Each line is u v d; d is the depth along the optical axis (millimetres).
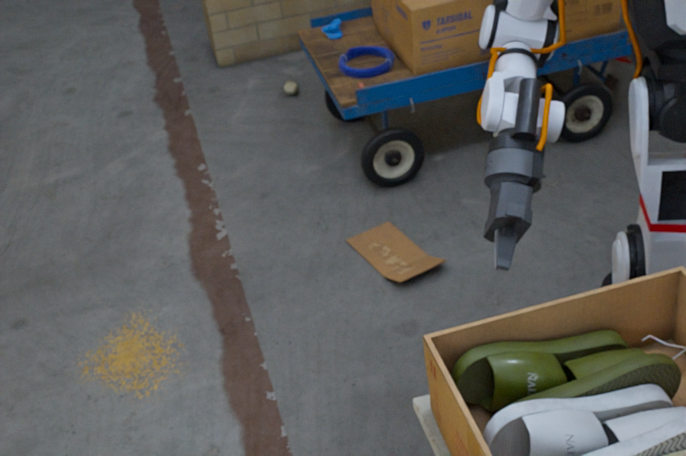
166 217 3313
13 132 3965
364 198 3277
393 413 2448
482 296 2788
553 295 2757
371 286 2881
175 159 3636
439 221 3118
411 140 3216
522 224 1389
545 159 3356
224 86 4105
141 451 2435
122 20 4852
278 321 2794
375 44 3355
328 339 2707
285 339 2726
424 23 3016
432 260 2907
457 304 2770
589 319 1414
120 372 2685
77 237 3271
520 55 1600
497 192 1422
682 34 1510
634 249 1825
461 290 2820
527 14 1632
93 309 2935
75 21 4911
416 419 2423
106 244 3217
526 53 1602
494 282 2834
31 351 2804
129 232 3262
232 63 4272
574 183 3214
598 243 2933
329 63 3270
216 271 3026
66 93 4218
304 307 2834
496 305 2748
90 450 2456
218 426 2477
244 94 4022
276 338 2734
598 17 3161
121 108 4039
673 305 1447
